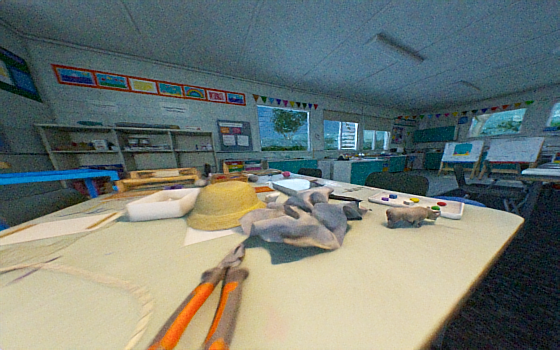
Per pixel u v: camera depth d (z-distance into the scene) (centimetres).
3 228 118.0
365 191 66.9
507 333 55.8
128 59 217.0
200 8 151.6
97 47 198.9
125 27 170.5
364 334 14.1
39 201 56.3
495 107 419.0
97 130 205.0
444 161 384.1
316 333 14.3
